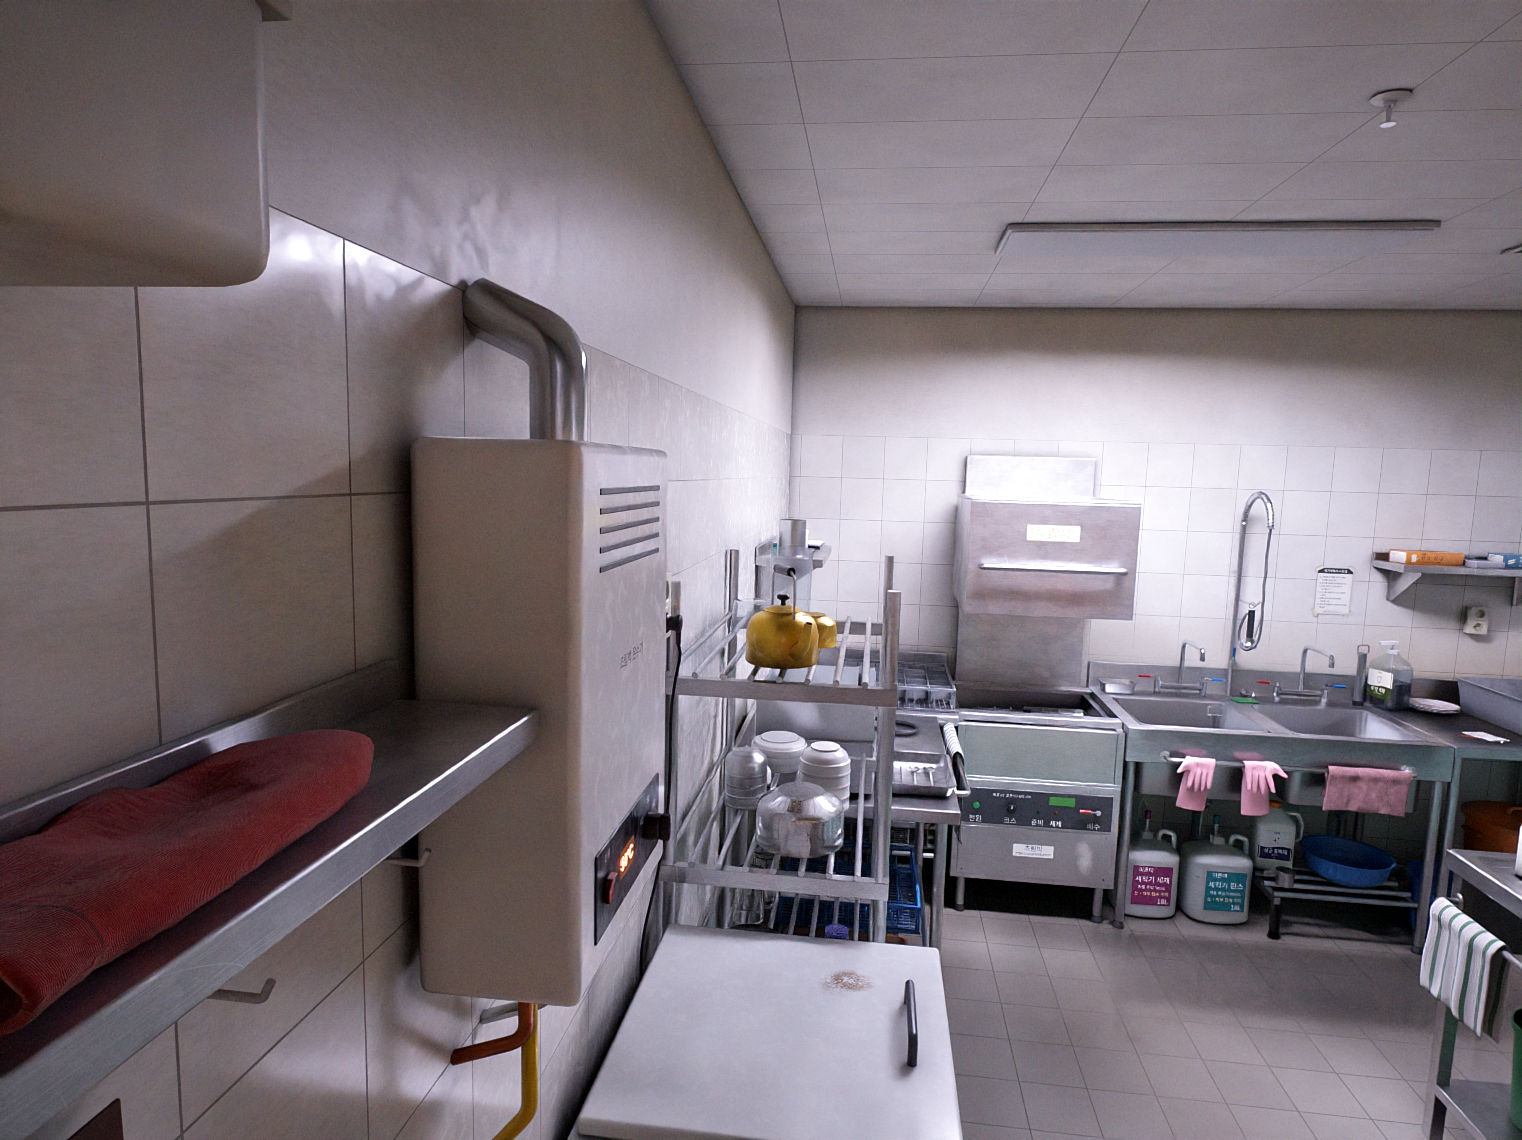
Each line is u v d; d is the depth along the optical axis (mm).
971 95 1796
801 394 4203
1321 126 1903
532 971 805
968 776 3620
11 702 435
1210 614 4083
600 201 1292
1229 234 2657
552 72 1090
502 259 970
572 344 887
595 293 1287
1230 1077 2720
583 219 1223
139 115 307
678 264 1793
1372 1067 2785
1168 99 1789
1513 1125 2269
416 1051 853
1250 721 3651
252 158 362
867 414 4175
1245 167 2163
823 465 4228
